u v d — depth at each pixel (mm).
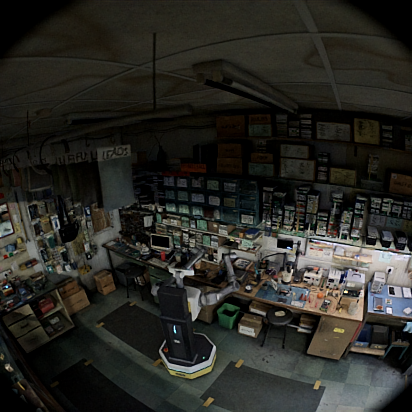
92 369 1947
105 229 3487
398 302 1705
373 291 1944
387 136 1483
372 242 1842
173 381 1924
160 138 2927
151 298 3339
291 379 1844
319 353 2012
